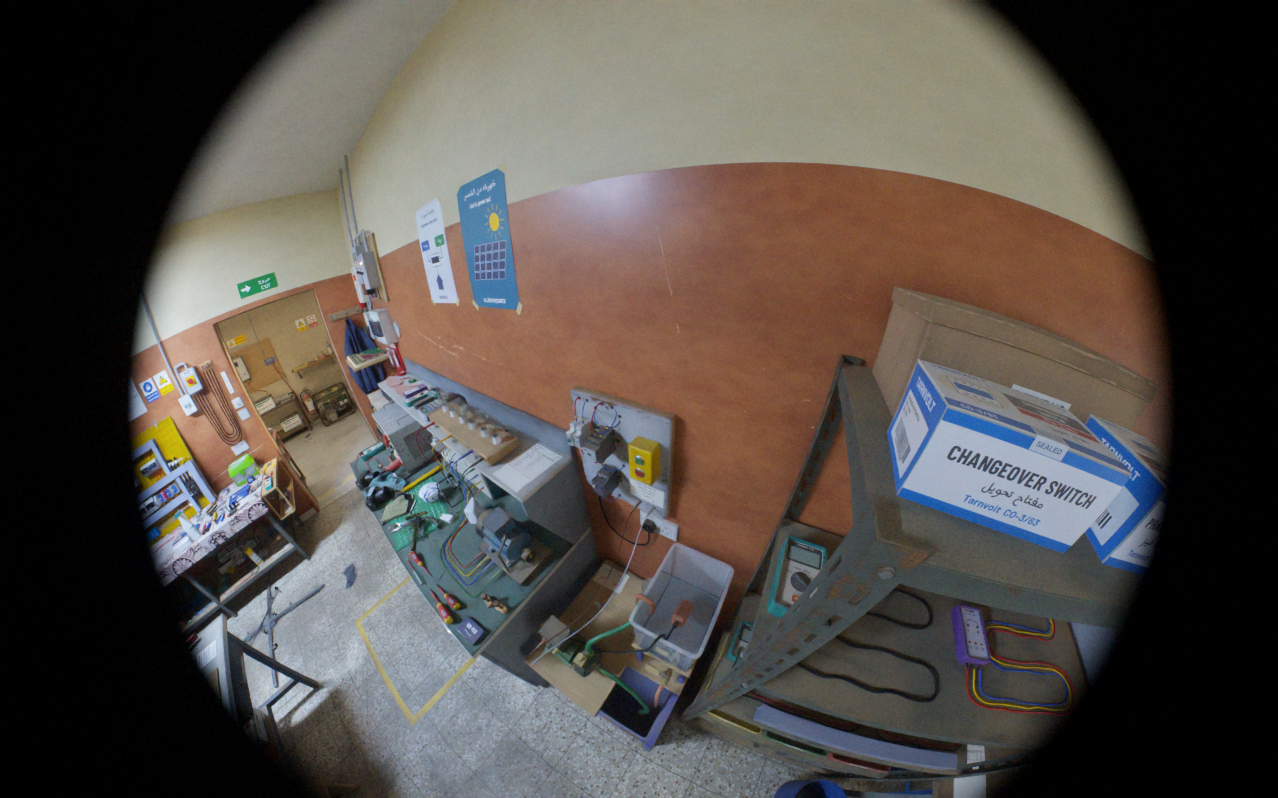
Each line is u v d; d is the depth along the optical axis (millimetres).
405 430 1374
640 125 418
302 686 711
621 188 498
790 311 456
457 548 1061
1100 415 127
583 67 394
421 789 552
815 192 351
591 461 912
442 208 803
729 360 557
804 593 239
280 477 1559
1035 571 98
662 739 953
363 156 994
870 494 187
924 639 343
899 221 308
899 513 168
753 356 527
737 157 379
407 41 457
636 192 488
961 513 152
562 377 849
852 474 237
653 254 534
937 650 318
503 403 1121
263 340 2385
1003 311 268
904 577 140
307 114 537
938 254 297
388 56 486
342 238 1682
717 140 379
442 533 1118
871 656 347
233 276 960
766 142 347
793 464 583
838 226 358
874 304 380
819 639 211
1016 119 141
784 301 454
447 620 765
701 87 341
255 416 1328
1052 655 196
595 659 847
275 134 512
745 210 416
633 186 485
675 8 273
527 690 1122
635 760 864
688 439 704
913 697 264
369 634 1166
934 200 267
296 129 579
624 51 350
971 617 328
